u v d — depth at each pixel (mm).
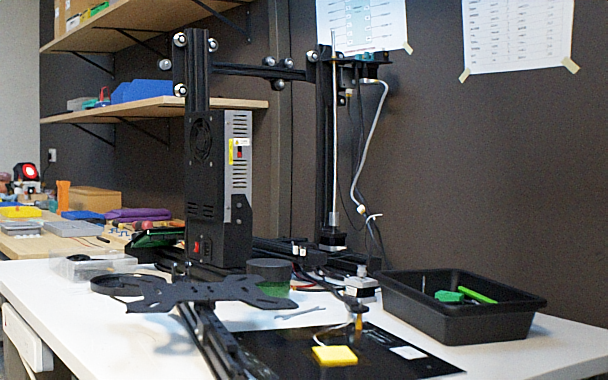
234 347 606
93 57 2916
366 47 1237
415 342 730
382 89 1208
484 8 924
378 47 1202
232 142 995
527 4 844
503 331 693
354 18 1261
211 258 1046
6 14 3778
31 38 3848
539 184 858
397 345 715
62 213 2219
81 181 3182
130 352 744
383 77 1201
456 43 998
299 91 1487
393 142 1193
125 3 1724
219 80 1853
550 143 833
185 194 1103
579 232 794
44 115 3811
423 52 1082
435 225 1096
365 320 846
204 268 1086
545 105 836
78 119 2364
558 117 816
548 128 834
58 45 2460
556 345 666
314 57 1165
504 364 619
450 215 1056
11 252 1527
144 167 2430
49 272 1239
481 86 956
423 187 1121
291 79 1194
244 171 1009
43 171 3891
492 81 931
